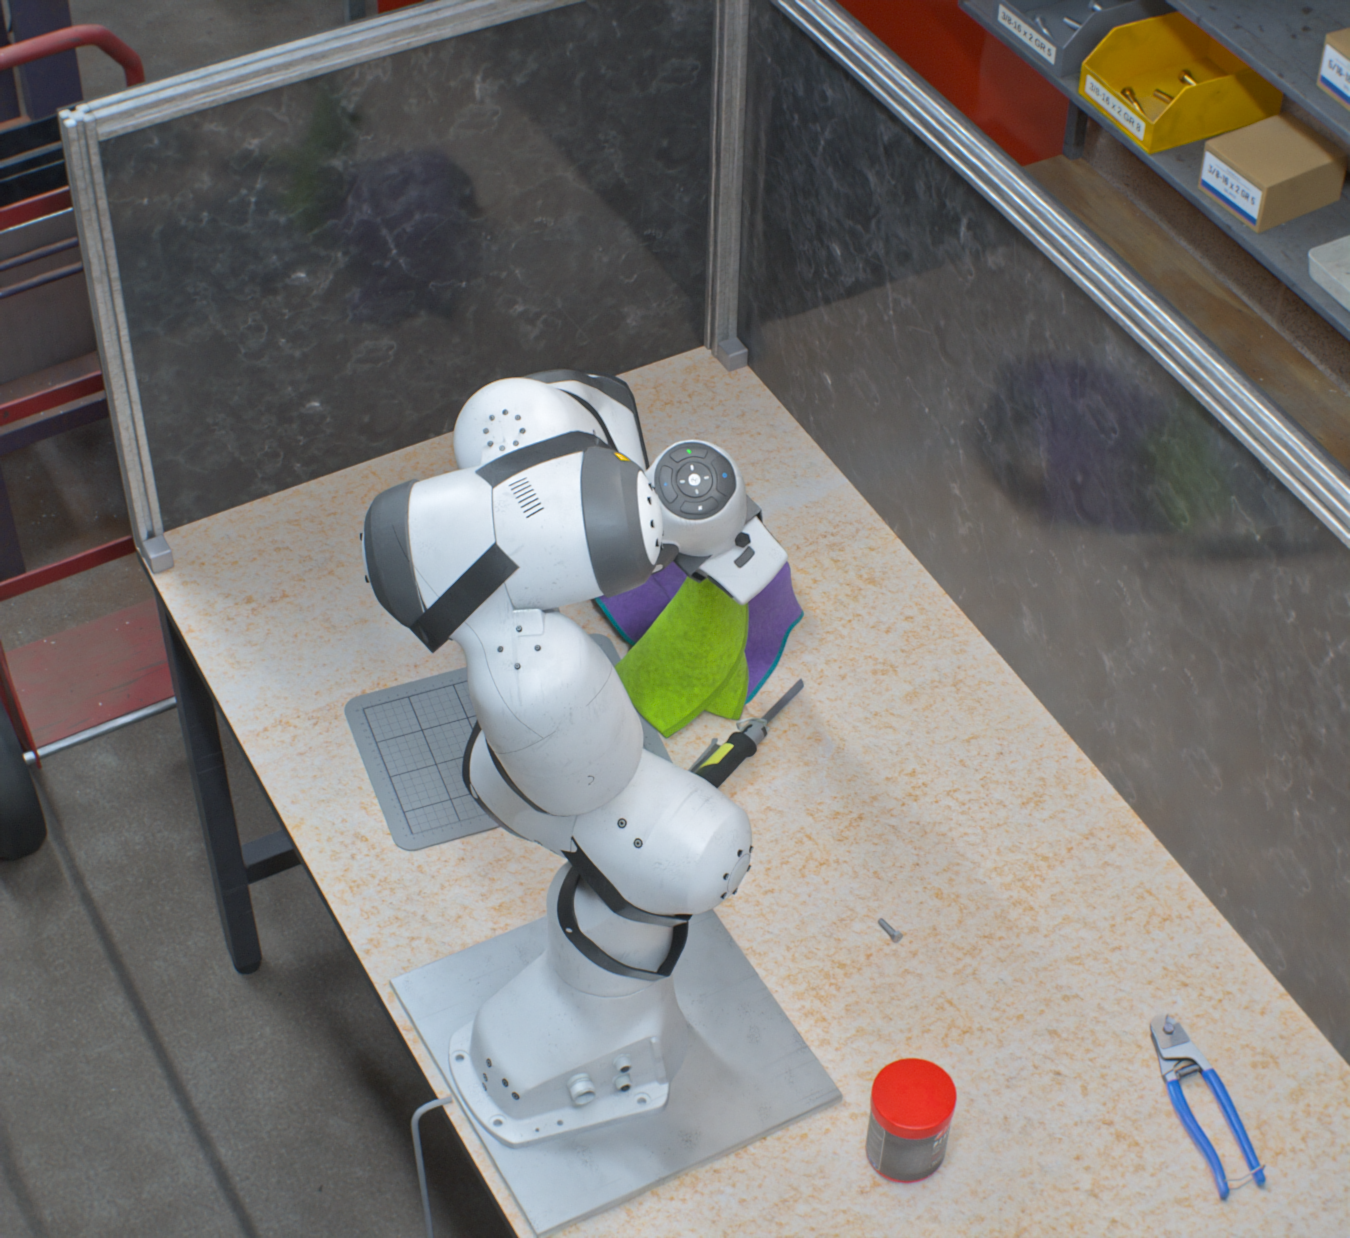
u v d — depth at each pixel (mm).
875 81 2350
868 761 2477
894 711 2527
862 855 2390
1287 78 2274
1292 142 2442
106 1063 3109
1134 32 2577
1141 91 2602
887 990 2274
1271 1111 2178
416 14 2399
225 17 4938
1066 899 2354
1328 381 2702
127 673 3600
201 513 2710
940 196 2364
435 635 1719
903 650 2589
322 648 2576
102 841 3376
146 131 2339
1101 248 2132
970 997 2270
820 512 2739
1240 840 2264
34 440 3578
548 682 1707
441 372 2757
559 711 1717
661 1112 2161
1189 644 2232
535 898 2345
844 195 2545
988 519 2506
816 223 2626
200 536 2696
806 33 2493
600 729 1762
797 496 2757
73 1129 3034
